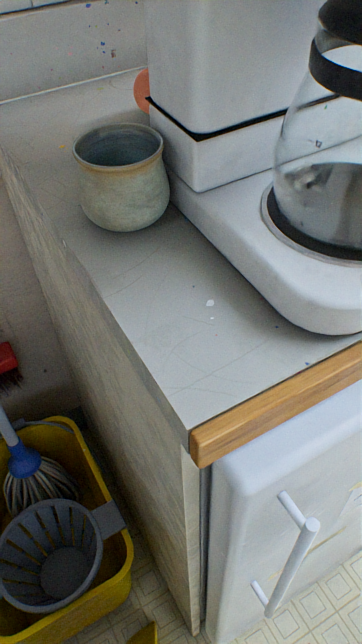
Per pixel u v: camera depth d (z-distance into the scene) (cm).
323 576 105.0
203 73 37.0
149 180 44.0
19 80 68.2
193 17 34.3
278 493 42.4
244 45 37.0
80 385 103.1
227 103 39.7
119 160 49.9
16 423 106.4
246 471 39.1
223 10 34.4
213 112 39.6
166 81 41.0
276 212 42.3
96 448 132.7
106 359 54.9
